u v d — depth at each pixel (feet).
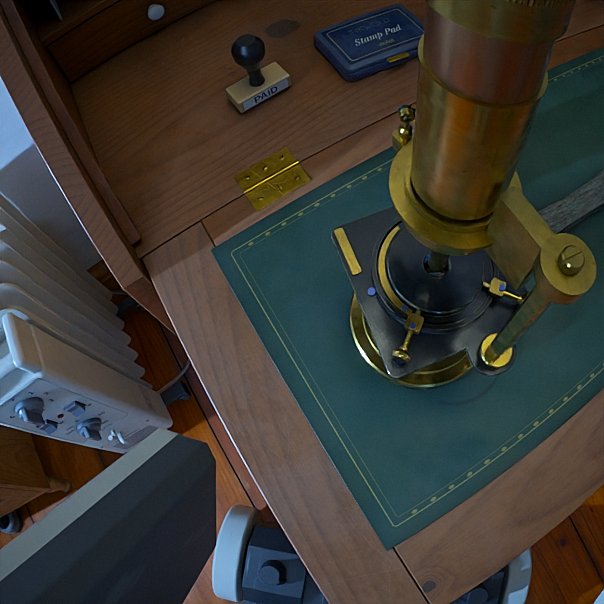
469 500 0.978
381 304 0.867
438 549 0.953
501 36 0.305
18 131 2.228
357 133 1.299
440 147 0.475
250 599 2.636
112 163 1.380
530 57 0.330
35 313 2.213
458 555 0.942
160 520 0.167
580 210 1.089
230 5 1.565
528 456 0.988
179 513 0.183
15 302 2.056
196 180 1.314
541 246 0.490
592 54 1.323
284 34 1.469
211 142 1.351
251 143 1.331
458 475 0.998
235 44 1.184
